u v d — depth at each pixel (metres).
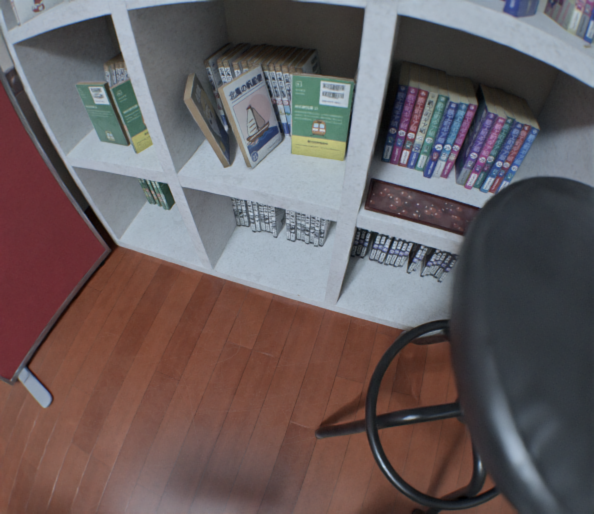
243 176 0.622
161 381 0.799
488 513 0.587
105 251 0.980
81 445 0.684
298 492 0.655
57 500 0.583
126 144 0.689
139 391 0.781
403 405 0.767
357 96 0.384
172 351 0.846
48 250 0.761
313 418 0.755
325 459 0.699
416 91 0.497
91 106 0.615
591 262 0.180
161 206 1.092
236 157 0.655
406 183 0.614
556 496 0.116
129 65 0.428
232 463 0.692
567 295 0.170
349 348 0.855
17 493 0.562
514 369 0.160
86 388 0.774
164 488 0.646
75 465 0.650
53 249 0.777
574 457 0.122
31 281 0.733
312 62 0.588
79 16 0.353
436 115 0.520
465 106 0.477
